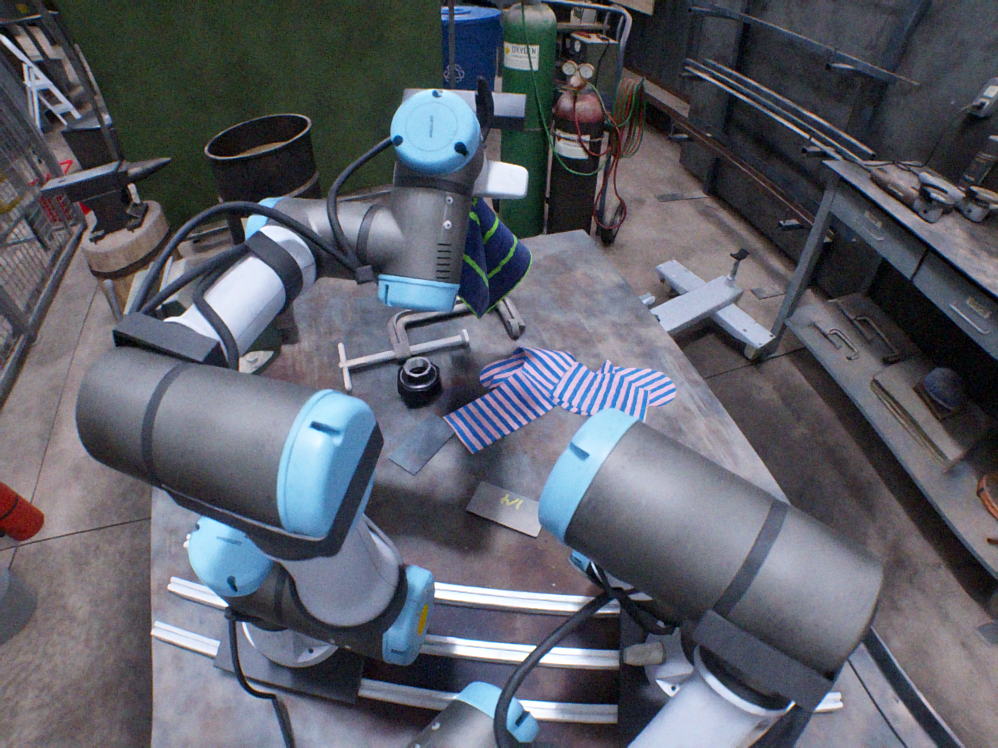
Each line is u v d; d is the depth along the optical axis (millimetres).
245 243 349
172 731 473
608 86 3599
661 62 3558
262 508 226
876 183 1481
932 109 1616
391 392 849
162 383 242
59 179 1699
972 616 1346
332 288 1029
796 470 1784
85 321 2285
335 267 406
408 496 722
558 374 875
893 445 1584
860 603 190
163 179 2287
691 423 817
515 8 1896
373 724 510
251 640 523
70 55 1734
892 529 1589
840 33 1878
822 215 1690
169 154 2211
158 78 1939
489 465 760
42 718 1121
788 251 2678
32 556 1424
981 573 1444
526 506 709
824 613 193
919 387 1649
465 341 900
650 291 2467
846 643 186
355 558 321
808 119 2119
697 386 870
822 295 2517
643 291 2465
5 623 1213
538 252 1121
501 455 772
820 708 489
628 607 312
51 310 2351
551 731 511
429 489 731
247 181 1941
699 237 2820
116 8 1697
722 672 220
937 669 1243
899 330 2017
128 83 1896
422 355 907
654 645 510
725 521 222
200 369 255
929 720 468
